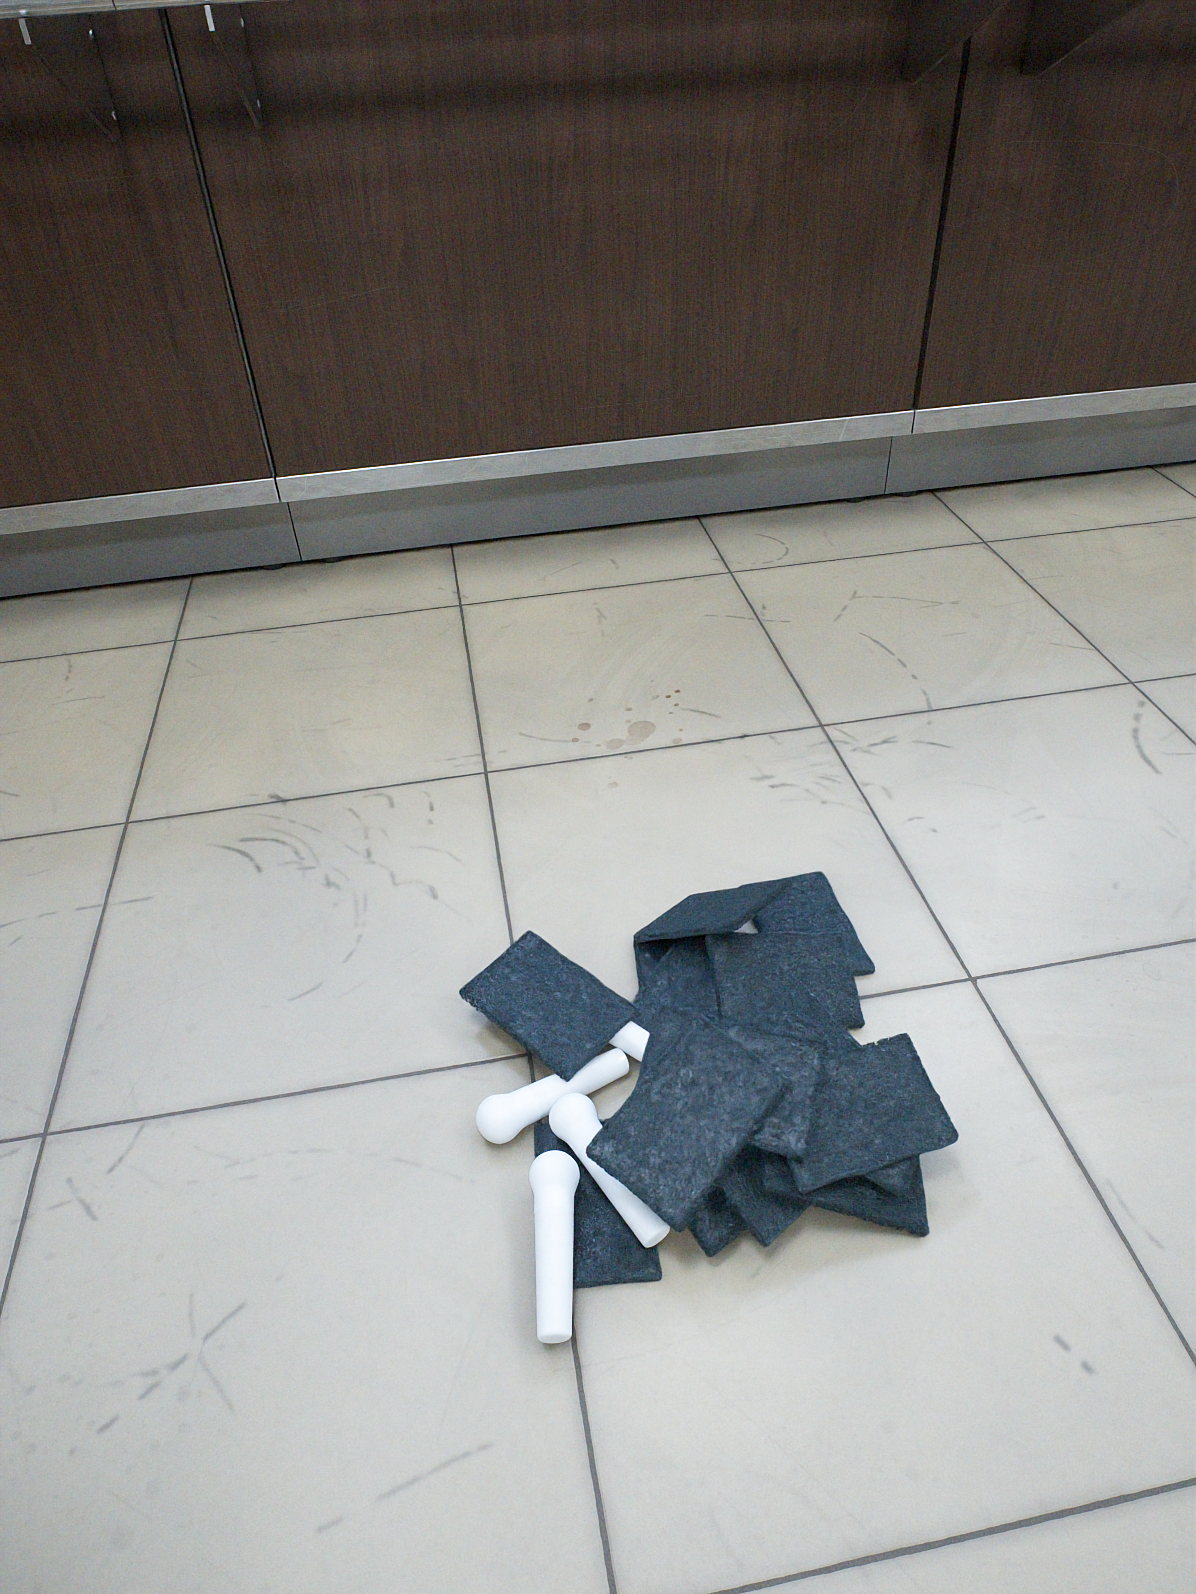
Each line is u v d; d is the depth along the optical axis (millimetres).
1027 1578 667
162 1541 702
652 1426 747
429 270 1495
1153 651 1503
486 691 1492
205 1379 783
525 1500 714
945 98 1469
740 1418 748
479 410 1632
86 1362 796
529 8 1323
